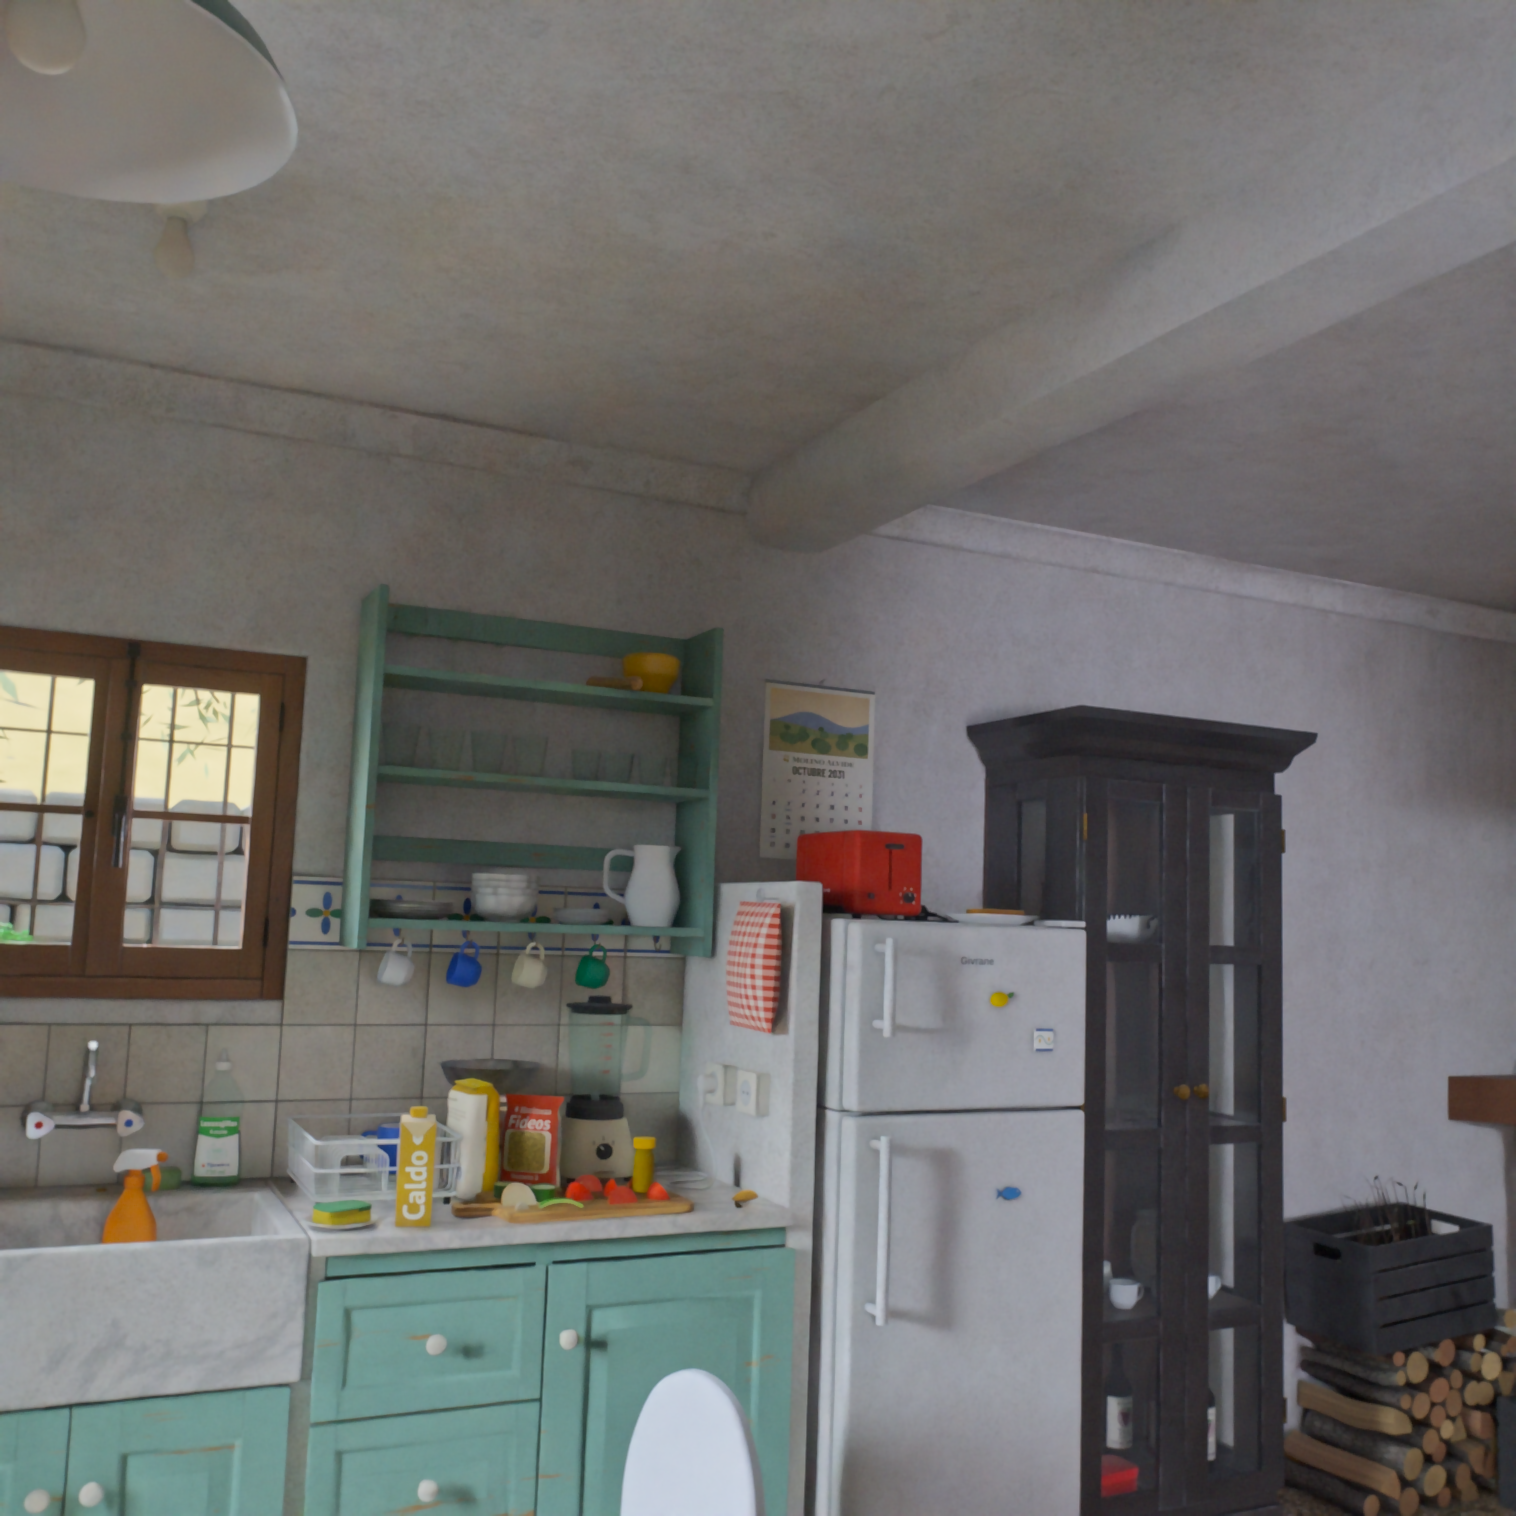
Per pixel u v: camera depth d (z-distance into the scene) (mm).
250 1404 2409
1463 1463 3901
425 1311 2552
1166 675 4166
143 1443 2335
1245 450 3274
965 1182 2964
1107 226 2260
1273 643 4357
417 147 2102
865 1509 2805
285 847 3073
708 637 3359
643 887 3252
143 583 2995
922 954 2965
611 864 3359
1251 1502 3543
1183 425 3128
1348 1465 3886
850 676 3710
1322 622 4454
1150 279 2289
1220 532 3952
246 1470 2398
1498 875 4704
